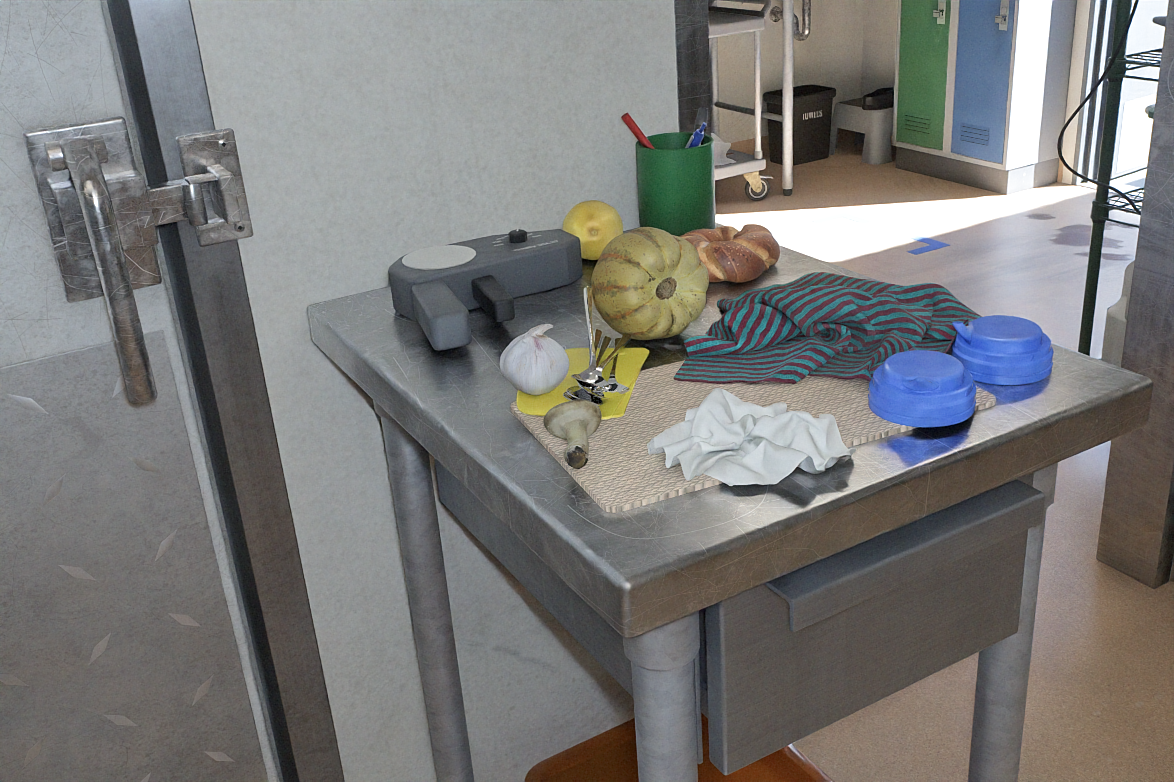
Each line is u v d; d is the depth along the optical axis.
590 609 0.895
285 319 1.124
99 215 0.921
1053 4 4.242
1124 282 2.553
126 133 0.988
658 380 0.879
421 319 0.994
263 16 1.023
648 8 1.211
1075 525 2.318
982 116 4.434
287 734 1.292
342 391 1.179
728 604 0.730
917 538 0.761
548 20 1.159
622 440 0.793
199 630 1.185
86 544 1.097
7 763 1.129
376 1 1.068
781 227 4.277
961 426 0.786
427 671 1.235
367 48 1.078
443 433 0.843
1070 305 3.387
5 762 1.128
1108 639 1.987
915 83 4.687
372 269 1.152
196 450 1.123
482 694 1.402
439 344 0.956
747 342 0.903
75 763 1.165
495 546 1.050
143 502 1.111
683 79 1.258
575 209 1.140
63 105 0.968
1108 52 4.354
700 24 1.246
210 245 1.066
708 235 1.127
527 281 1.077
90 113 0.980
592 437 0.800
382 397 0.957
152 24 0.981
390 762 1.366
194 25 0.999
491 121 1.164
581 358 0.918
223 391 1.117
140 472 1.100
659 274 0.920
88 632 1.126
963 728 1.813
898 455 0.755
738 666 0.753
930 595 0.831
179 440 1.109
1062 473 2.508
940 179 4.728
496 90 1.156
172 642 1.174
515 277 1.069
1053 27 4.280
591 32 1.187
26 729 1.127
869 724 1.836
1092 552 2.228
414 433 0.905
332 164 1.098
